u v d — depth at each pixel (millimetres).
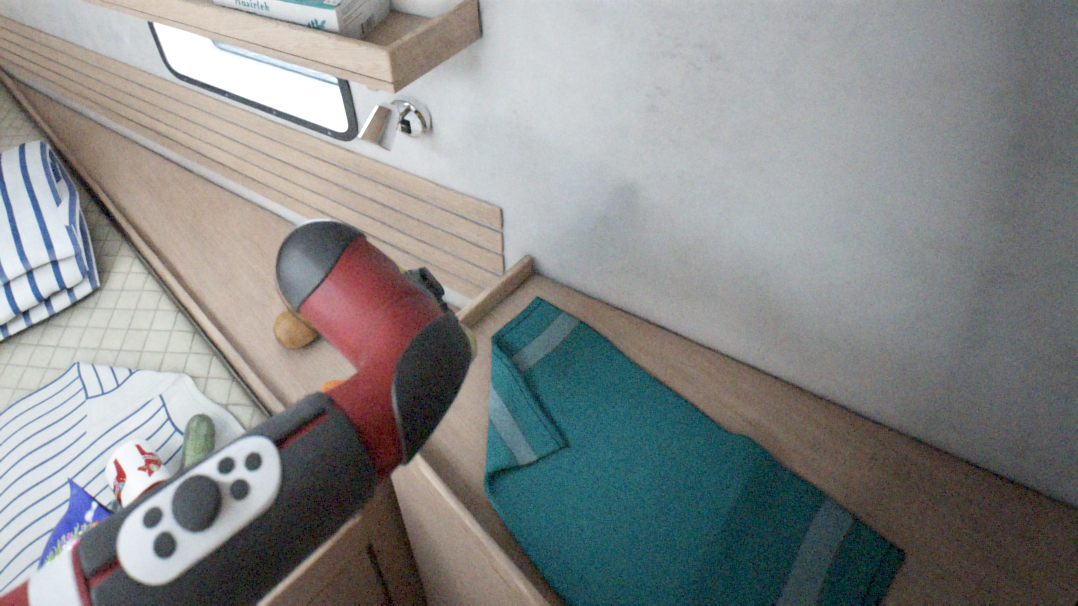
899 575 628
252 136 1371
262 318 1287
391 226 1213
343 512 416
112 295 1412
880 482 691
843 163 609
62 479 1089
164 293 1391
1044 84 482
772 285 733
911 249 611
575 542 704
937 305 623
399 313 500
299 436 430
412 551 1171
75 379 1247
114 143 1908
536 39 768
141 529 386
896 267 629
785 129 628
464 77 880
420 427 450
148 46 1487
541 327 918
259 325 1275
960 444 686
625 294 899
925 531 650
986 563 619
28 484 1096
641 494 726
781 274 718
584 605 659
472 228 1038
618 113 747
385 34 849
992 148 525
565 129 812
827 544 656
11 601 369
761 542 668
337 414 435
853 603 616
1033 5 463
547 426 802
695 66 655
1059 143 495
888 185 593
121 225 1573
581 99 771
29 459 1133
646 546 687
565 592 671
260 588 386
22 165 1576
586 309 930
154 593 362
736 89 639
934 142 550
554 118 814
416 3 865
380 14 871
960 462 689
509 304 965
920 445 709
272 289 1340
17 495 1084
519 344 904
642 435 775
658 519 704
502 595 759
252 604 387
